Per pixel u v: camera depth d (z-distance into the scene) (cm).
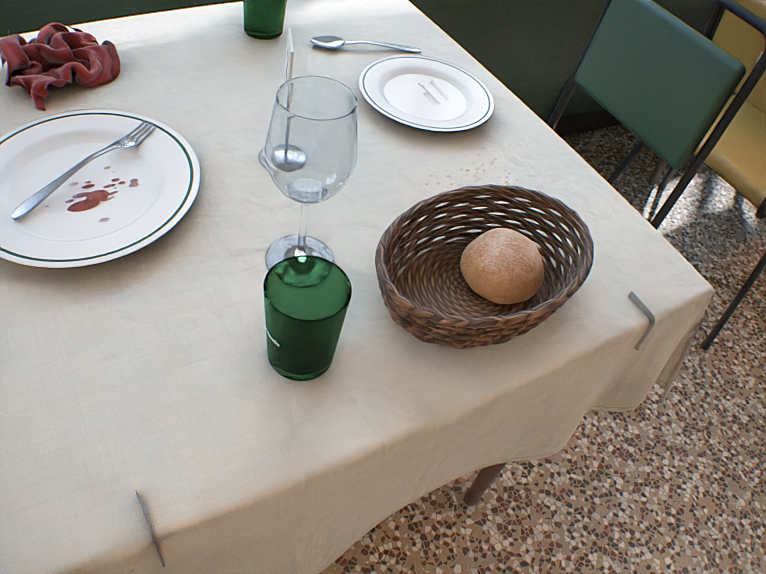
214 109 84.9
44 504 47.5
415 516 128.7
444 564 122.7
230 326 62.0
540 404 69.6
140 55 91.5
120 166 73.6
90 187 70.4
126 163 74.1
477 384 61.9
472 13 167.4
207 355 59.4
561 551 127.6
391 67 95.7
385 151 84.2
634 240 80.1
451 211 71.7
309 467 53.6
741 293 160.2
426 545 124.8
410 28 109.1
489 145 88.8
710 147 107.6
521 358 64.8
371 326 64.7
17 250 61.3
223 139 80.9
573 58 201.7
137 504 49.0
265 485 51.9
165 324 60.9
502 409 65.2
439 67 97.9
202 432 54.2
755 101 136.1
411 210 67.3
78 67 81.7
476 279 67.3
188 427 54.2
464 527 128.5
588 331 68.6
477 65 103.8
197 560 53.7
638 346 73.8
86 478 49.6
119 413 54.0
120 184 71.6
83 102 82.1
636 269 76.6
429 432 59.2
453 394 60.7
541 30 185.0
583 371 69.3
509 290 66.2
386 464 59.3
